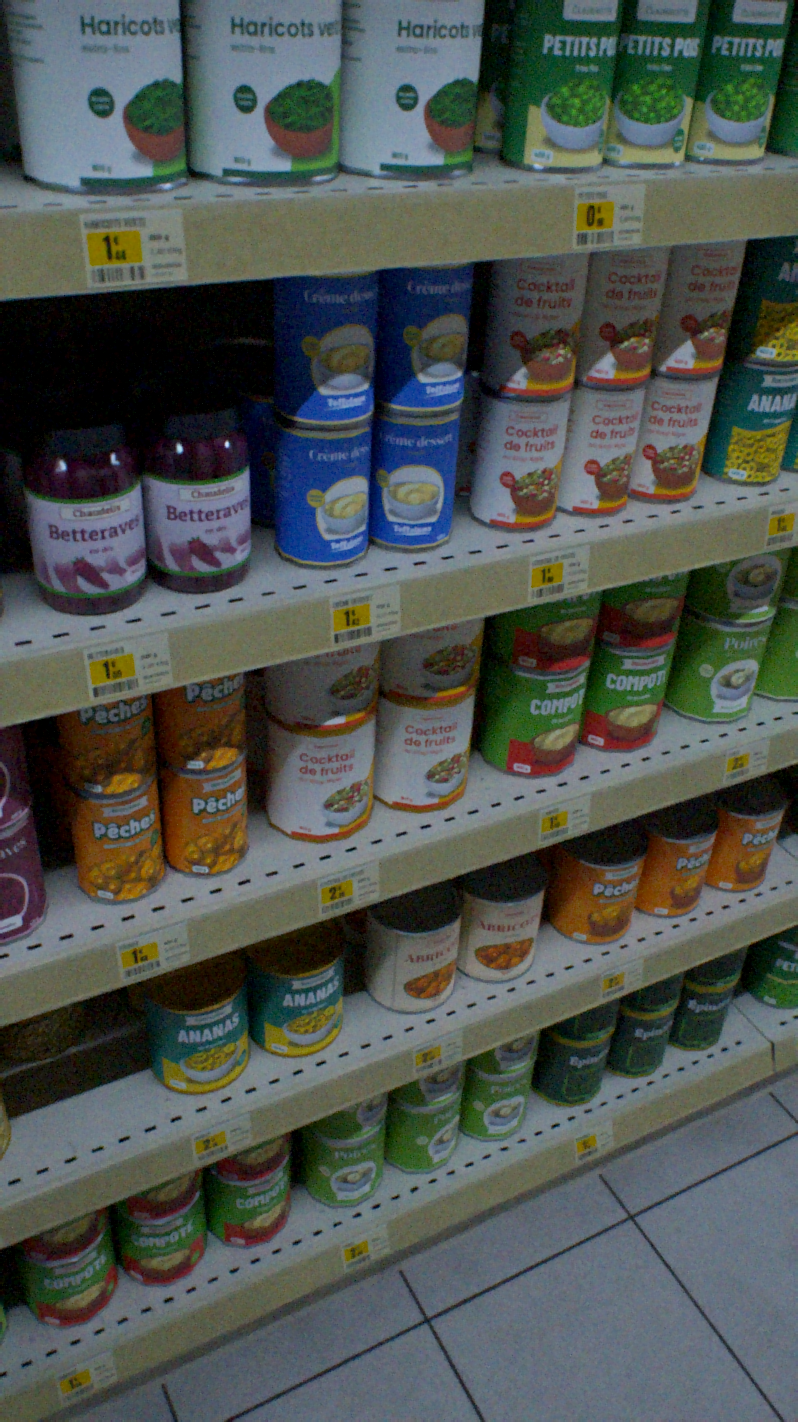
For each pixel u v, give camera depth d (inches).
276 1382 52.19
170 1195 47.07
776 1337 54.97
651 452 39.39
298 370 31.84
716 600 45.43
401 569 35.32
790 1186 61.64
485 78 33.05
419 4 27.91
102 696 31.54
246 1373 52.45
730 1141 63.75
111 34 25.08
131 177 26.74
